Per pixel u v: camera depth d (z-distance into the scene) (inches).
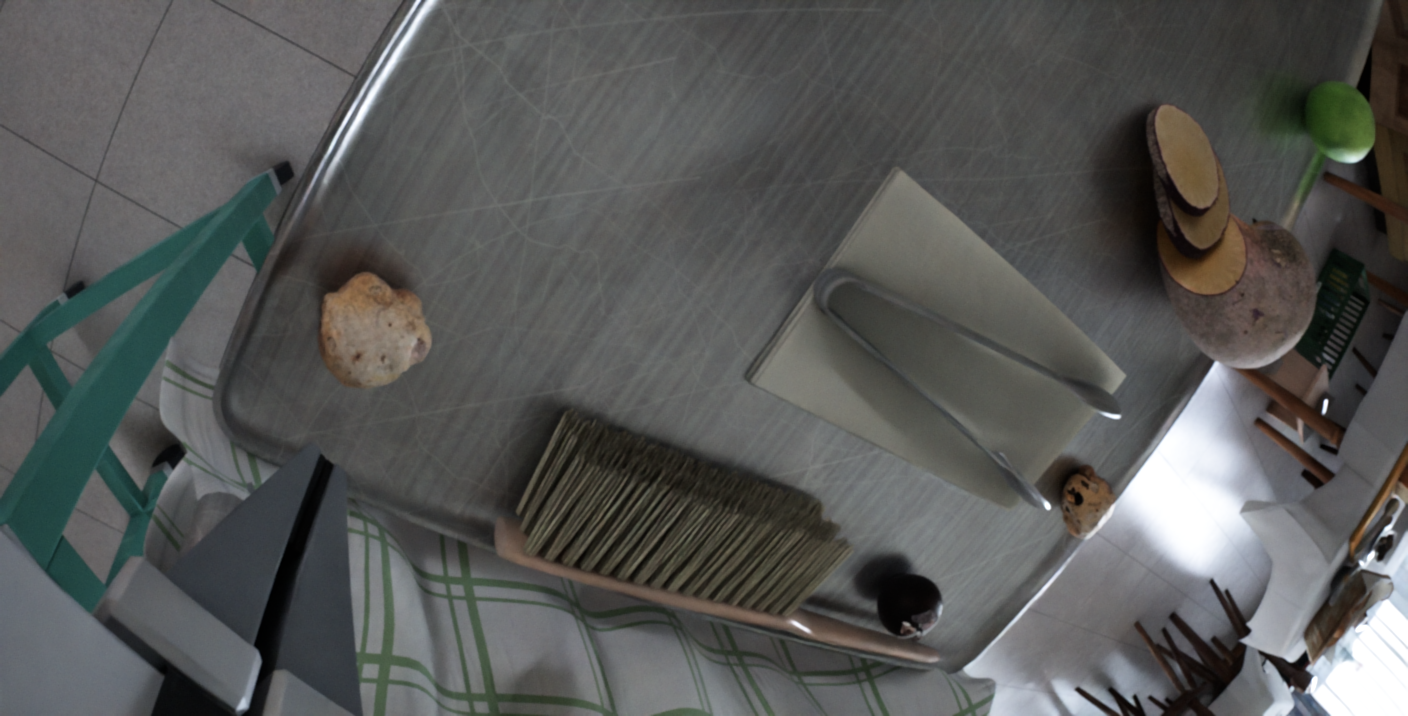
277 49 33.93
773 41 9.09
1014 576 16.75
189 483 10.93
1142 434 15.92
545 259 9.61
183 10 30.73
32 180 30.97
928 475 13.78
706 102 9.24
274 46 33.79
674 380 11.06
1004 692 94.18
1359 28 12.53
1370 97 58.79
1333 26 12.13
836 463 12.85
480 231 9.17
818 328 11.17
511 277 9.58
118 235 34.94
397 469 10.36
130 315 18.87
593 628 12.75
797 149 9.91
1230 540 102.93
